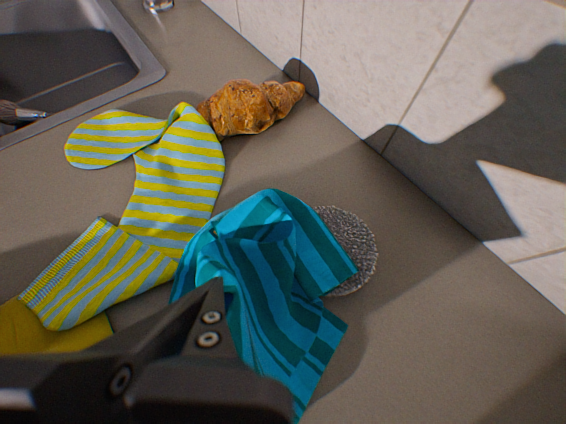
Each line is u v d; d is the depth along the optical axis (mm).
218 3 370
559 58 117
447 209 222
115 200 242
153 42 365
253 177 250
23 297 197
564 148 133
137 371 66
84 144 274
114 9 409
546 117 132
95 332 180
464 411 161
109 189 248
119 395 60
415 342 179
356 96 239
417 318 186
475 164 178
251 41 350
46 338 184
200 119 238
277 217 156
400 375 171
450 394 165
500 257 203
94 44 531
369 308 191
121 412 61
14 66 484
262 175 250
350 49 215
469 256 206
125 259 209
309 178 247
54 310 184
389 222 223
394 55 184
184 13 400
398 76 191
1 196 249
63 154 271
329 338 181
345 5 196
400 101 202
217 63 337
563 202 147
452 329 182
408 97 194
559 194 146
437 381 168
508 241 190
